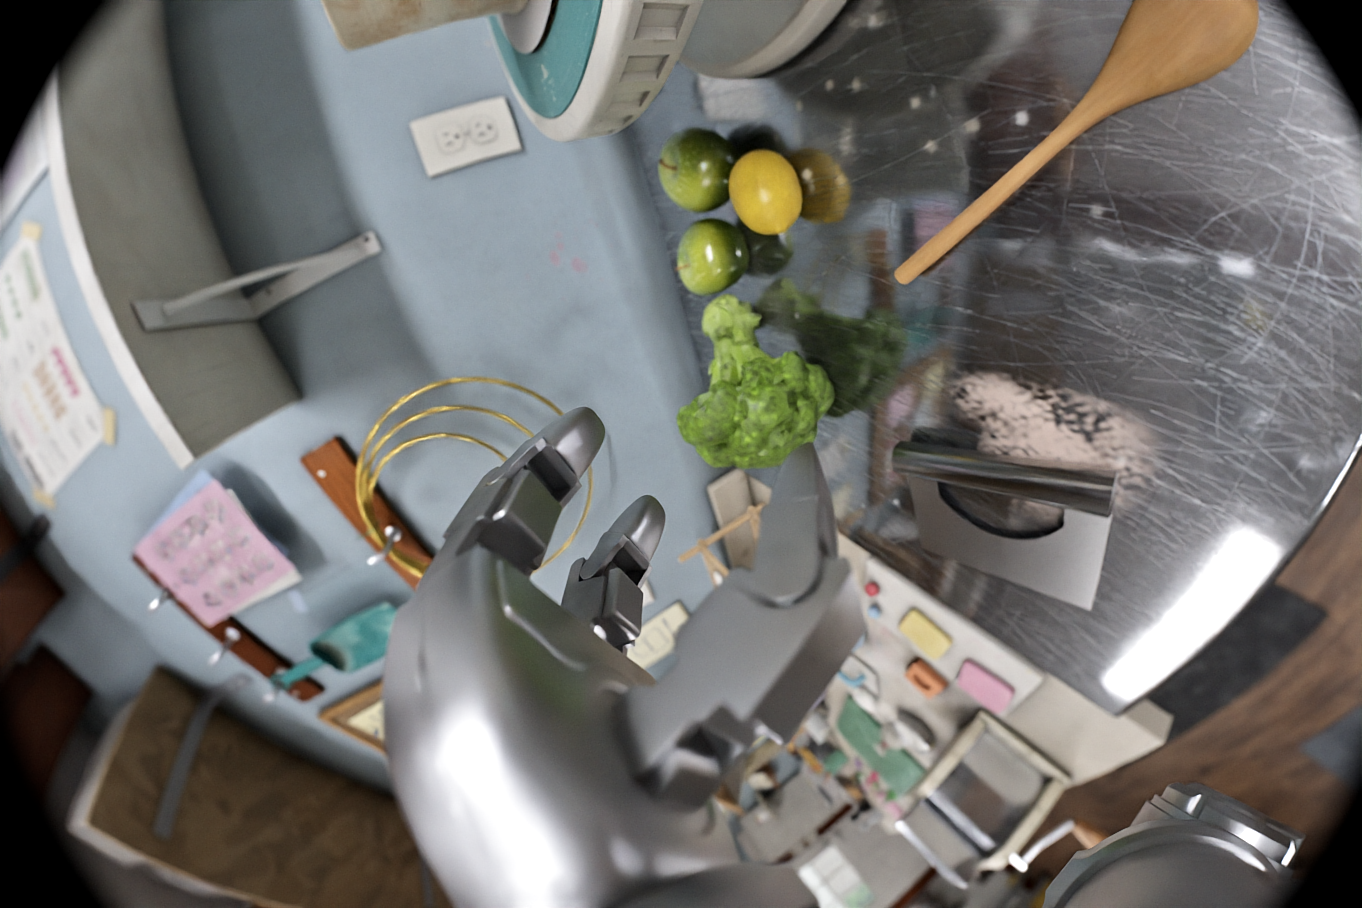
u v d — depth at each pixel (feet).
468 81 0.891
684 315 1.727
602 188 1.310
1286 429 0.174
